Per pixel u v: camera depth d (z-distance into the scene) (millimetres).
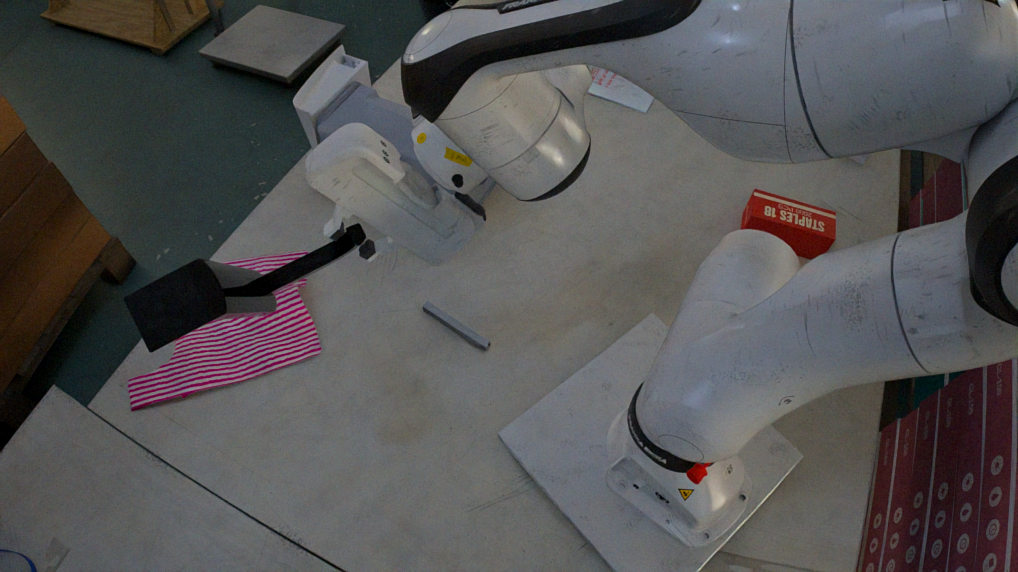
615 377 895
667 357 511
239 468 810
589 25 340
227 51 2397
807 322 424
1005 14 232
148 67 2498
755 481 806
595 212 1099
